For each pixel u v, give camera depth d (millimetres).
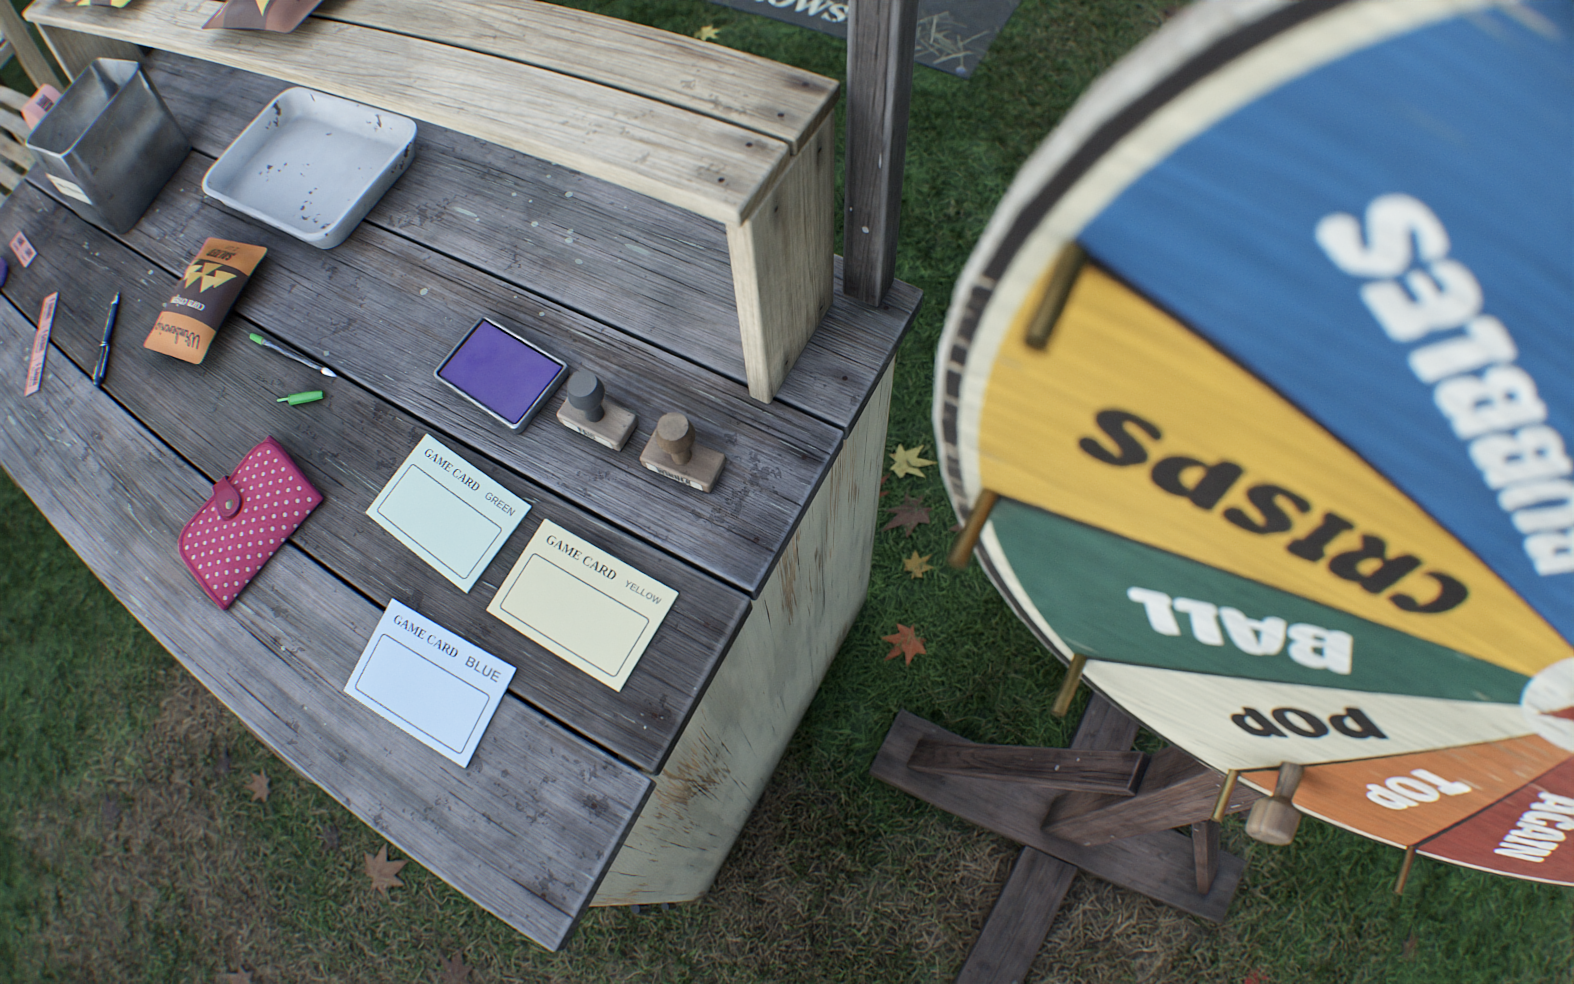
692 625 719
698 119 594
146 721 1529
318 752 669
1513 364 201
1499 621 294
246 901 1395
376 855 1453
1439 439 241
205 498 763
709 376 809
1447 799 457
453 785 663
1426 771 439
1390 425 250
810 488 766
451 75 625
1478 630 307
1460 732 382
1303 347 246
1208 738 559
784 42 2274
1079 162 234
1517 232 169
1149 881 1409
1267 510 323
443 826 649
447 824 650
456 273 862
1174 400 299
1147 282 259
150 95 852
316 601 723
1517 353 197
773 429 788
